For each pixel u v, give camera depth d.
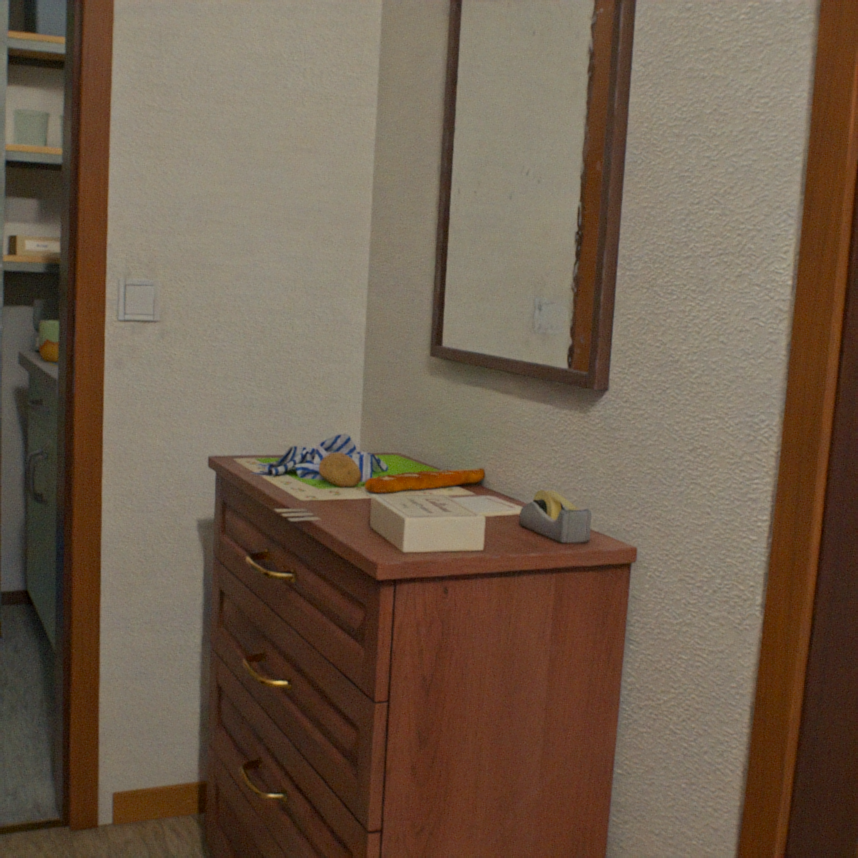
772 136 1.367
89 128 2.186
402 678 1.473
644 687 1.605
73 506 2.278
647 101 1.588
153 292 2.286
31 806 2.468
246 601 1.963
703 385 1.487
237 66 2.303
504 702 1.544
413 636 1.471
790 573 1.324
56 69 3.696
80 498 2.280
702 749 1.492
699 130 1.489
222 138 2.312
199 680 2.457
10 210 3.700
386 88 2.392
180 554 2.400
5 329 3.747
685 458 1.521
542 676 1.564
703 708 1.490
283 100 2.353
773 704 1.349
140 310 2.282
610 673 1.612
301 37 2.350
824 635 1.318
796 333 1.313
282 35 2.332
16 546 3.860
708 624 1.481
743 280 1.416
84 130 2.183
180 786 2.460
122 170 2.239
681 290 1.526
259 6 2.304
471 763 1.536
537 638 1.552
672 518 1.547
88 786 2.370
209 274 2.341
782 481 1.335
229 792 2.071
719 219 1.456
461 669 1.508
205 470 2.397
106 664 2.366
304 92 2.369
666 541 1.559
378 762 1.478
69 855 2.274
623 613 1.607
